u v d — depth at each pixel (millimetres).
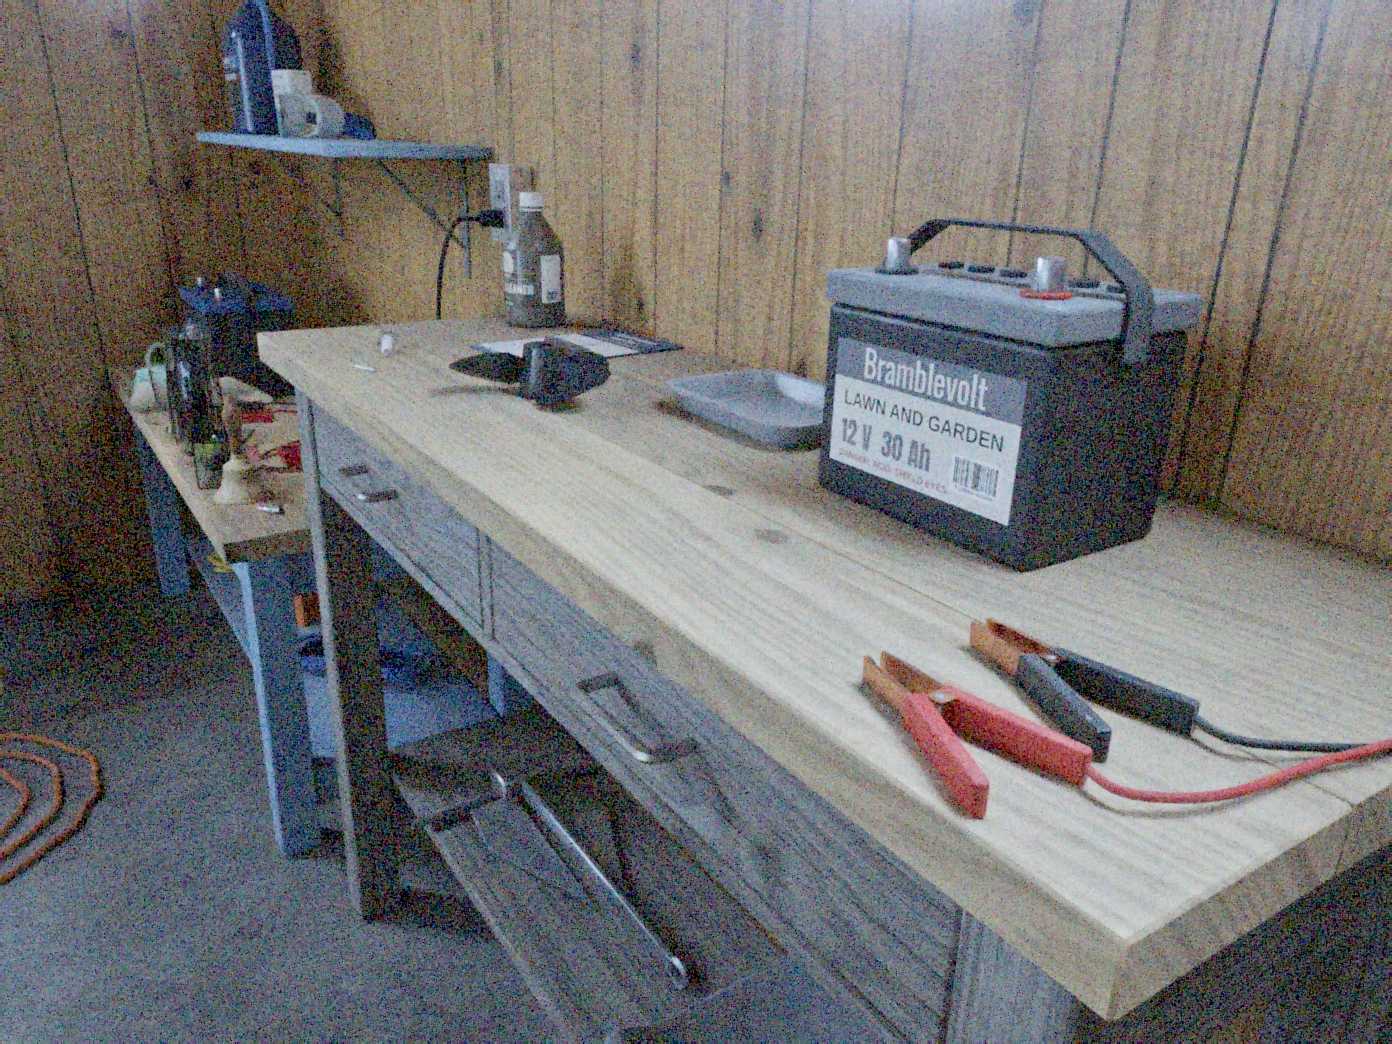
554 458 833
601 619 626
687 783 643
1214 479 755
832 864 529
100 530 2597
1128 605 592
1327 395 682
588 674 737
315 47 2343
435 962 1477
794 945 572
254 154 2533
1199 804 415
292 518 1541
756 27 1086
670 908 1244
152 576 2696
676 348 1274
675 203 1266
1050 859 380
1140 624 569
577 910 1237
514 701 1835
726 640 538
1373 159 638
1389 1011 640
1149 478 672
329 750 1720
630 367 1169
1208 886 369
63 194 2350
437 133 1849
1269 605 598
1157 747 453
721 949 1184
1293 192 678
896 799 425
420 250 2024
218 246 2549
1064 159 811
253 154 2531
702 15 1158
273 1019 1381
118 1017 1382
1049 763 430
